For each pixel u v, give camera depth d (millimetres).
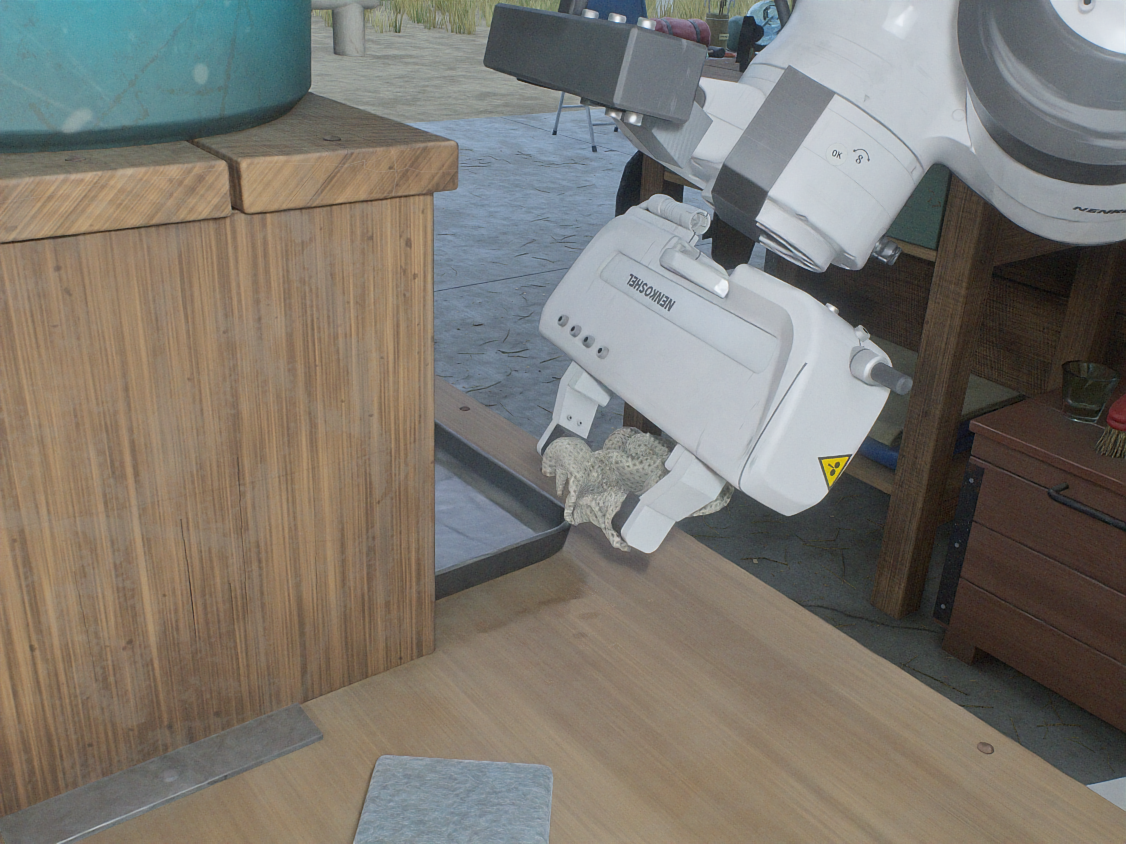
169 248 375
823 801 446
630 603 567
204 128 393
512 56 434
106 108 361
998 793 455
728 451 409
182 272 380
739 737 478
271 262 399
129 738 435
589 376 520
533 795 393
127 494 398
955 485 1944
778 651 536
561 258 3949
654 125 423
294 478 438
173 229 373
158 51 366
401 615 499
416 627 508
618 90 358
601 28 371
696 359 447
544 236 4205
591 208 4643
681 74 365
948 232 1721
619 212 2299
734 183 441
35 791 418
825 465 406
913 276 2425
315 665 479
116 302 370
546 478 688
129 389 384
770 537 2224
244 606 446
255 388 413
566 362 3036
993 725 1729
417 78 7878
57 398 370
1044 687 1823
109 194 347
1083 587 1651
